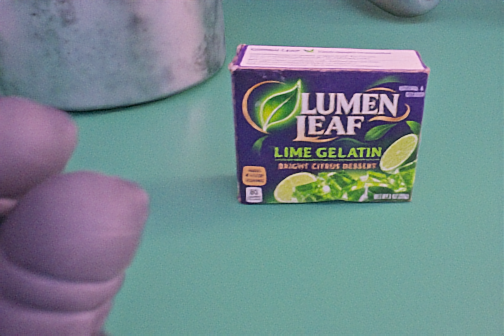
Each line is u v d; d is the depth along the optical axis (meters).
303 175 0.218
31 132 0.058
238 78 0.195
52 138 0.061
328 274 0.189
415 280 0.189
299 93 0.199
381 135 0.212
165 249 0.196
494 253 0.205
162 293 0.177
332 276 0.188
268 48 0.214
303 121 0.205
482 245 0.209
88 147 0.261
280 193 0.222
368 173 0.221
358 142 0.213
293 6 0.553
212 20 0.331
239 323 0.167
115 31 0.274
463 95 0.353
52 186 0.051
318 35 0.462
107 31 0.272
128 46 0.281
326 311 0.173
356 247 0.203
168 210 0.218
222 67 0.374
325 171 0.218
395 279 0.189
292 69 0.195
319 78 0.197
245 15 0.507
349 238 0.208
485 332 0.170
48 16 0.259
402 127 0.212
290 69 0.195
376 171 0.221
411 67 0.202
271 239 0.205
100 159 0.251
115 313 0.168
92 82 0.280
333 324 0.169
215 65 0.344
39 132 0.059
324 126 0.207
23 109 0.059
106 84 0.284
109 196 0.053
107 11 0.268
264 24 0.482
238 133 0.207
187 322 0.166
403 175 0.224
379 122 0.209
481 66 0.411
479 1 0.630
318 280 0.186
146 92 0.298
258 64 0.196
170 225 0.209
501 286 0.189
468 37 0.484
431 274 0.192
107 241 0.051
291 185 0.220
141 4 0.277
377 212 0.225
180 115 0.299
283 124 0.205
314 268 0.191
